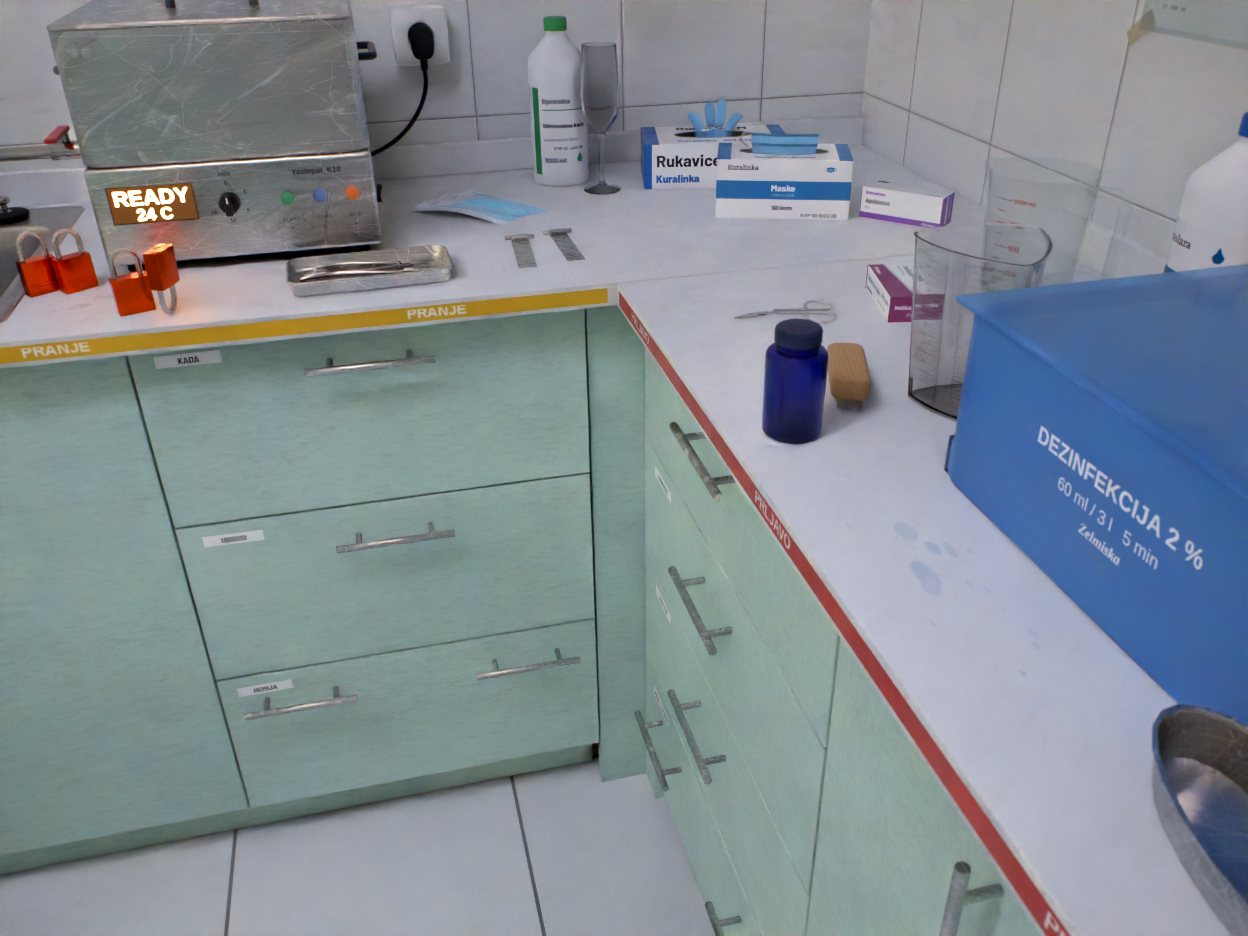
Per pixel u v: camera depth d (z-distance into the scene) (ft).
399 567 4.775
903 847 2.550
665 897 5.158
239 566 4.571
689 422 3.913
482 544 4.825
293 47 4.083
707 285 4.181
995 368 2.532
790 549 2.662
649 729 5.602
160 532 4.403
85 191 5.329
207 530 4.451
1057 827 1.818
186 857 5.400
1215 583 1.923
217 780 5.113
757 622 3.429
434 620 4.966
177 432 4.207
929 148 5.512
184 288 4.220
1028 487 2.463
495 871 5.303
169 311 3.944
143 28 3.929
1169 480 2.004
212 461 4.303
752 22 5.793
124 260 4.311
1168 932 1.637
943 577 2.456
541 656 5.230
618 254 4.527
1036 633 2.275
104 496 4.266
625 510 4.962
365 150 4.354
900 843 2.565
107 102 4.018
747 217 4.962
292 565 4.634
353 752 5.233
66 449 4.133
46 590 4.404
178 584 4.542
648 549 5.035
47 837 5.028
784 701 3.269
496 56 5.553
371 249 4.626
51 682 4.623
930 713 2.065
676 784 4.988
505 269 4.375
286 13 4.097
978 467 2.666
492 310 4.147
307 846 5.452
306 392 4.258
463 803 5.691
